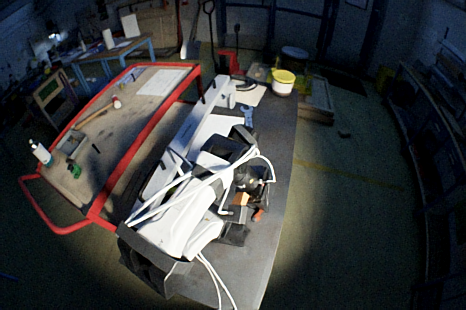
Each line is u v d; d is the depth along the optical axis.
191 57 3.133
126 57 3.631
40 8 2.869
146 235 0.220
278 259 1.172
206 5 2.802
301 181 1.559
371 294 0.838
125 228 0.213
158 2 2.902
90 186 0.608
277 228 0.579
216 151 0.322
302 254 1.174
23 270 0.863
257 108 0.955
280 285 1.048
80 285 0.972
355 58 2.586
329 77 2.698
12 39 2.397
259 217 0.453
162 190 0.250
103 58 1.686
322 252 1.160
